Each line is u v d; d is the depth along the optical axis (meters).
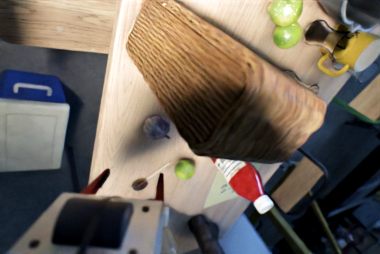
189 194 0.785
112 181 0.569
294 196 1.278
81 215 0.156
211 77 0.202
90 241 0.139
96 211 0.157
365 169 3.054
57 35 0.575
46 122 0.902
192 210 0.877
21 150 0.932
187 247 1.122
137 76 0.415
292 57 0.563
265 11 0.444
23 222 1.609
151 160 0.582
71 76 1.114
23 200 1.482
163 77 0.260
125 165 0.553
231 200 0.980
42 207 1.596
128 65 0.394
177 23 0.255
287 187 1.314
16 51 0.954
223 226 1.153
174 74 0.255
